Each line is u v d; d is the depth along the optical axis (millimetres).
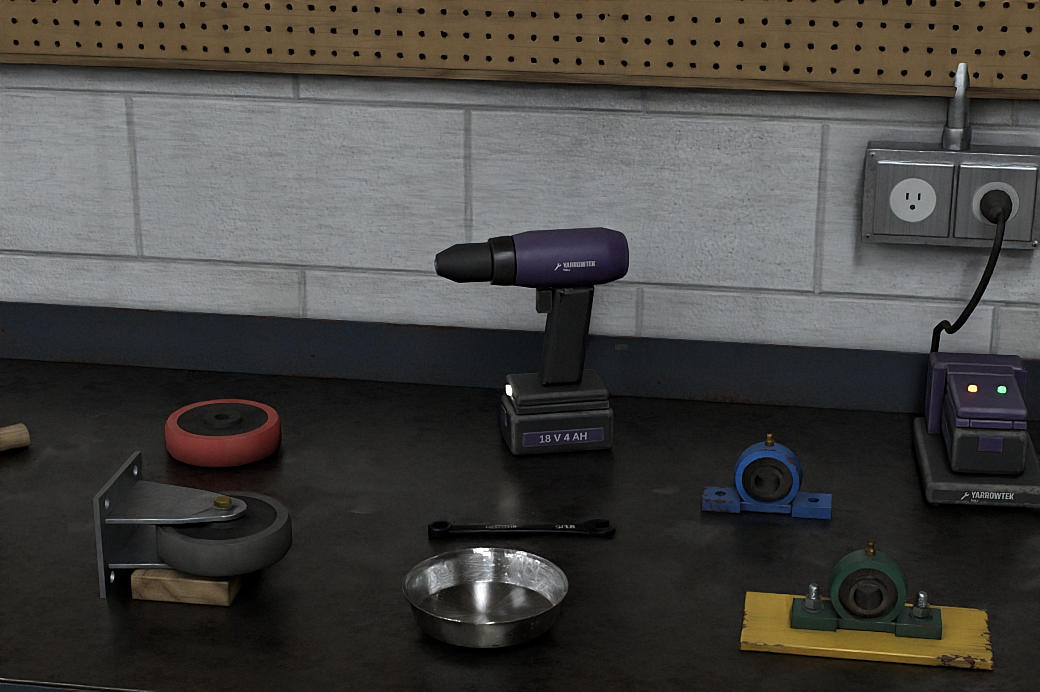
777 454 1977
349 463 2121
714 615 1789
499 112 2228
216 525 1816
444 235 2289
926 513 2000
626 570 1876
